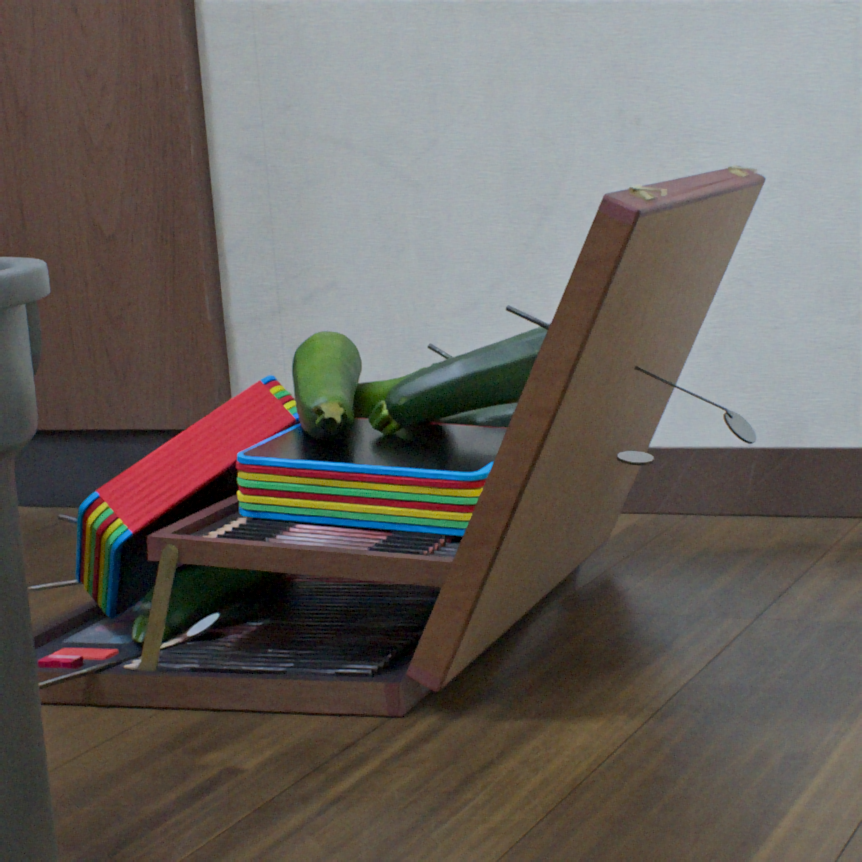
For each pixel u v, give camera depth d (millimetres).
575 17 1589
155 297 1789
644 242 1058
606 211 1014
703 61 1548
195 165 1747
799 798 930
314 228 1735
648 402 1340
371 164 1698
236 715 1142
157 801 999
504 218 1650
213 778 1029
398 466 1177
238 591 1324
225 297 1790
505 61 1624
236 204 1767
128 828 962
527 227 1642
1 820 719
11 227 1849
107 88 1772
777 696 1096
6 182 1842
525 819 931
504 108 1632
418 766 1023
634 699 1112
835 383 1547
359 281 1724
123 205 1787
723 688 1119
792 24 1511
